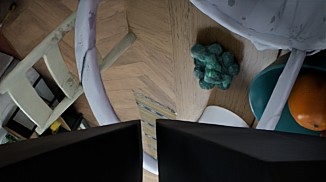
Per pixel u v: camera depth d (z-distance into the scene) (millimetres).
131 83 2966
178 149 60
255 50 483
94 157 54
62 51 3113
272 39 283
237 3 301
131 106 3499
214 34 507
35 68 4065
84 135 57
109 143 62
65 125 4646
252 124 734
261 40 289
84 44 168
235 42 495
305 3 268
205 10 297
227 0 302
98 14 2164
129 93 3205
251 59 510
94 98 179
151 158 201
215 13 297
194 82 690
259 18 296
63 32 907
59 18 2498
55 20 2565
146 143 4431
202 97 730
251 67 530
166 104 2965
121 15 2037
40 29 2880
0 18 3077
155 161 203
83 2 167
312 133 504
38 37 3082
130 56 2506
